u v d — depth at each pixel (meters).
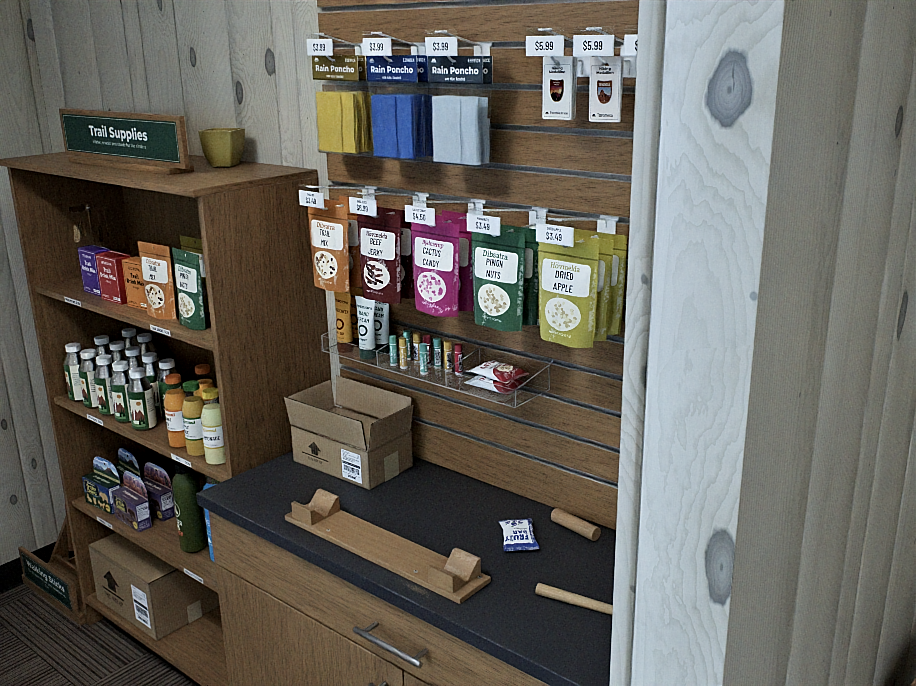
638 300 0.810
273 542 1.886
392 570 1.727
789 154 0.730
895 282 1.056
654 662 0.905
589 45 1.476
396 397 2.129
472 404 2.024
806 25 0.706
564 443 1.882
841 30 0.765
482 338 1.954
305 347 2.264
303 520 1.885
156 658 2.807
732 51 0.700
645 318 0.813
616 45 1.592
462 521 1.903
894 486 1.261
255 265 2.096
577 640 1.525
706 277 0.762
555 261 1.615
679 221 0.765
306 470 2.138
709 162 0.735
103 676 2.732
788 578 0.956
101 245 2.744
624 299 1.700
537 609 1.609
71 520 2.845
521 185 1.785
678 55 0.728
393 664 1.754
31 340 3.067
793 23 0.686
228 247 2.029
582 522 1.835
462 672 1.621
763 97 0.693
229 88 2.321
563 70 1.565
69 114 2.365
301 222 2.176
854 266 0.922
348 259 1.974
